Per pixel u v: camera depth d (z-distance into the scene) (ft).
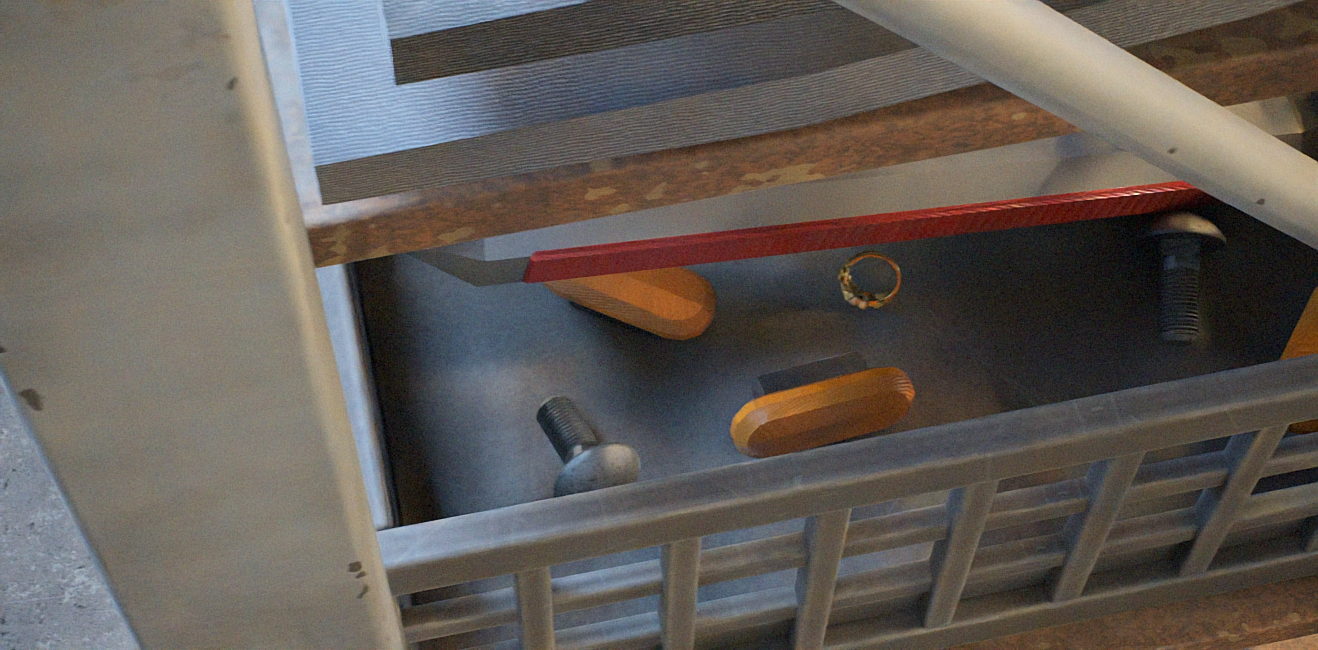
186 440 1.386
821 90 1.480
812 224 2.684
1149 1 1.504
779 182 1.624
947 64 1.495
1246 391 2.273
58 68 1.050
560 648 2.504
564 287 2.818
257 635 1.668
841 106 1.497
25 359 1.266
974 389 2.849
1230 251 2.937
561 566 2.741
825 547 2.371
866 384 2.758
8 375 1.279
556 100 1.453
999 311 2.895
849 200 2.695
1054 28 1.349
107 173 1.129
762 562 2.400
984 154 2.750
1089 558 2.562
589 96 1.455
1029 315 2.893
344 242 1.573
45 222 1.155
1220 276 2.921
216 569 1.555
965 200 2.745
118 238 1.181
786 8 1.390
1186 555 2.637
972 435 2.248
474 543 2.192
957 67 1.500
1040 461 2.282
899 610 2.655
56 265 1.191
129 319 1.252
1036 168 2.766
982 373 2.858
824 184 2.679
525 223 1.601
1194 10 1.523
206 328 1.278
